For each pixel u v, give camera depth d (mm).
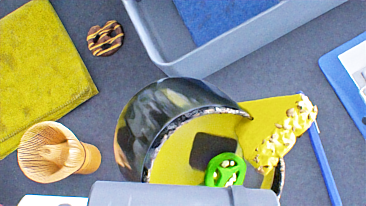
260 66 570
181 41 591
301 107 249
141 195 184
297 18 535
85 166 553
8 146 611
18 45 628
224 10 575
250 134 265
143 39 503
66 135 492
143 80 597
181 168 281
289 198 537
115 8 622
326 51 557
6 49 630
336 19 561
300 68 560
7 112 616
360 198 522
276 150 252
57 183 597
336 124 540
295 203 535
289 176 541
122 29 611
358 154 530
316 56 558
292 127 251
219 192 190
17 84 620
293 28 559
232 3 574
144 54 603
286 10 498
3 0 659
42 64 617
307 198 533
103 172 587
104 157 590
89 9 630
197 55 500
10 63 627
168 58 590
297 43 565
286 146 252
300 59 561
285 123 249
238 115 284
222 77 577
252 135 263
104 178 585
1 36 628
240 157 289
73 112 609
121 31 608
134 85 598
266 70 567
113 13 621
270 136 250
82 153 529
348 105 538
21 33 626
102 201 180
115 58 610
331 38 558
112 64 609
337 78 546
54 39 617
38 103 609
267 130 254
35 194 600
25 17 624
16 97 617
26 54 625
